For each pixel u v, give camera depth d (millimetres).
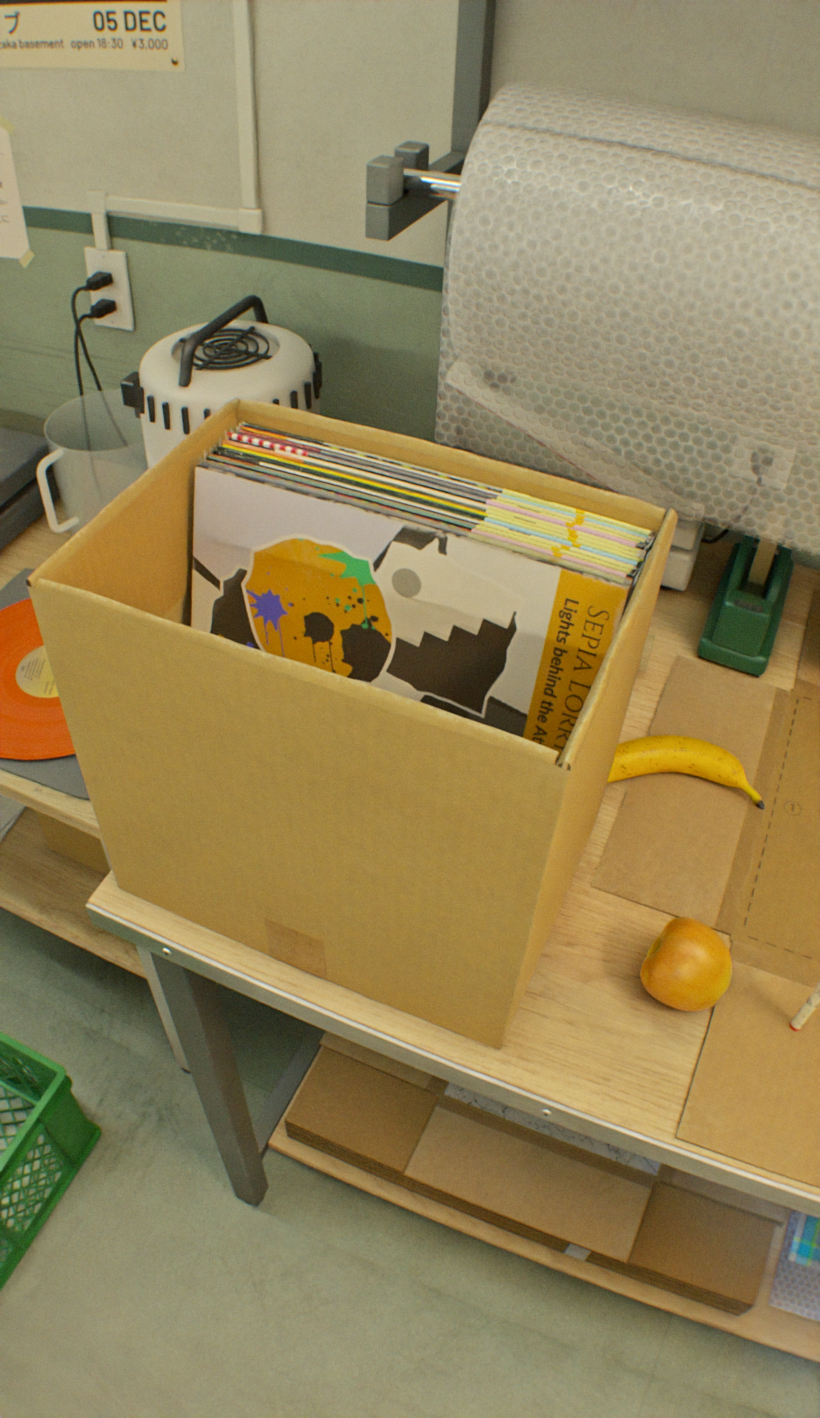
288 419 732
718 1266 1210
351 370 1269
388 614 701
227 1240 1443
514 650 676
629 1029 756
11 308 1425
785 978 784
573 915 828
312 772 598
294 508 689
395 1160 1315
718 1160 682
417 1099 1378
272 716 577
